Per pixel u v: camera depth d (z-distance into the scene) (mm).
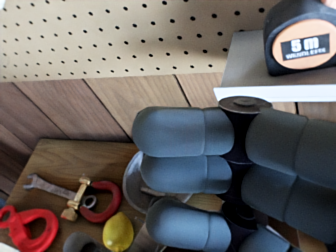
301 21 281
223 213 103
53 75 573
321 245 507
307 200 87
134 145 746
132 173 672
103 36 461
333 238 85
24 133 880
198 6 380
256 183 95
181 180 98
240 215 102
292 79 328
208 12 383
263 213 106
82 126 759
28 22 479
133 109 643
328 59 311
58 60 534
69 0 425
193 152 88
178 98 577
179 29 415
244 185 97
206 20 393
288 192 90
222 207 105
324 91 300
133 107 638
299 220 89
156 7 397
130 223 608
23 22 482
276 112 83
